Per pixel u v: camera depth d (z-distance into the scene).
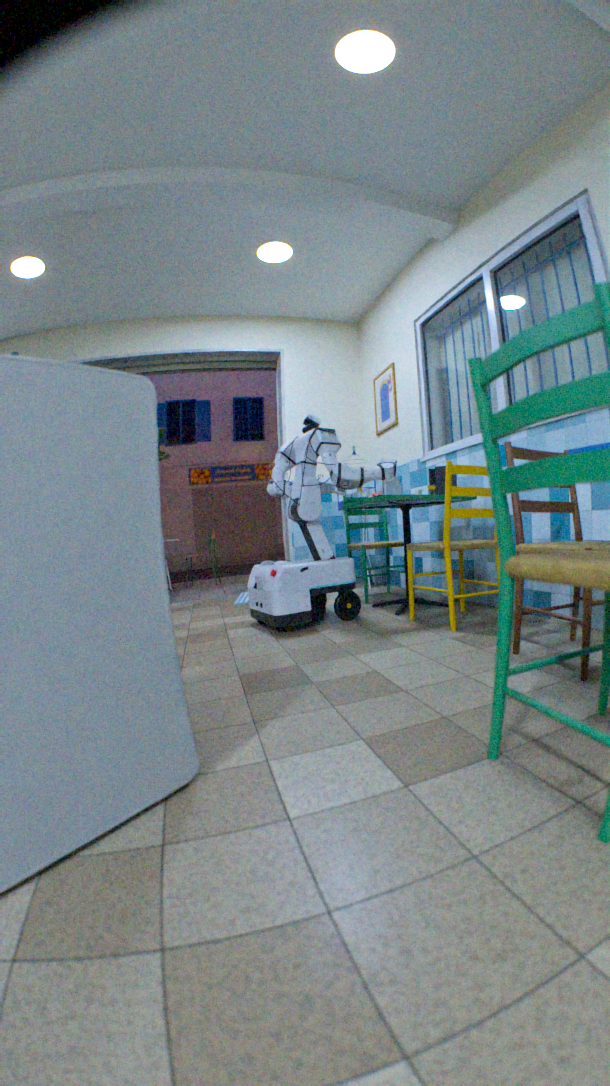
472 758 0.927
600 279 1.498
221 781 0.862
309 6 0.485
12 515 0.480
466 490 2.069
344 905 0.523
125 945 0.402
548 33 0.585
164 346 3.340
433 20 0.601
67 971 0.329
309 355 3.996
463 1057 0.282
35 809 0.505
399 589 3.917
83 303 2.565
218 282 2.911
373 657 1.786
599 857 0.561
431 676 1.505
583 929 0.431
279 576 2.262
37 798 0.512
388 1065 0.279
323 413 4.183
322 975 0.401
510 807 0.731
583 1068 0.240
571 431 1.942
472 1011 0.340
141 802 0.712
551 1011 0.321
